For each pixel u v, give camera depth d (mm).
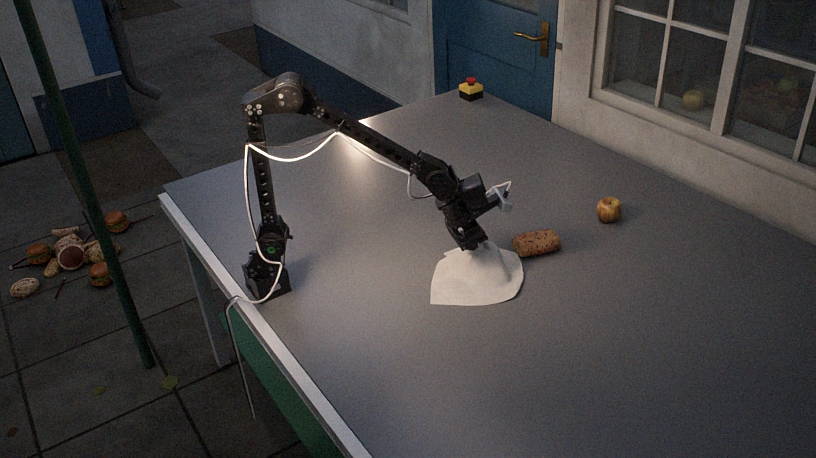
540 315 1629
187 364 2729
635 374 1454
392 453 1320
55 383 2677
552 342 1550
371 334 1607
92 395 2613
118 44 4512
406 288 1743
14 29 4043
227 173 2314
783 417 1334
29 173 4210
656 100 2386
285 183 2233
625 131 2505
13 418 2534
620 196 2052
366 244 1916
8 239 3584
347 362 1534
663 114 2352
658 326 1573
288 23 4743
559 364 1492
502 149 2346
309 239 1953
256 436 2408
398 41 3613
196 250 1975
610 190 2083
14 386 2674
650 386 1423
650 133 2410
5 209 3853
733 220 1913
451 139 2431
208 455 2349
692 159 2297
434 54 3373
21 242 3553
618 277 1731
